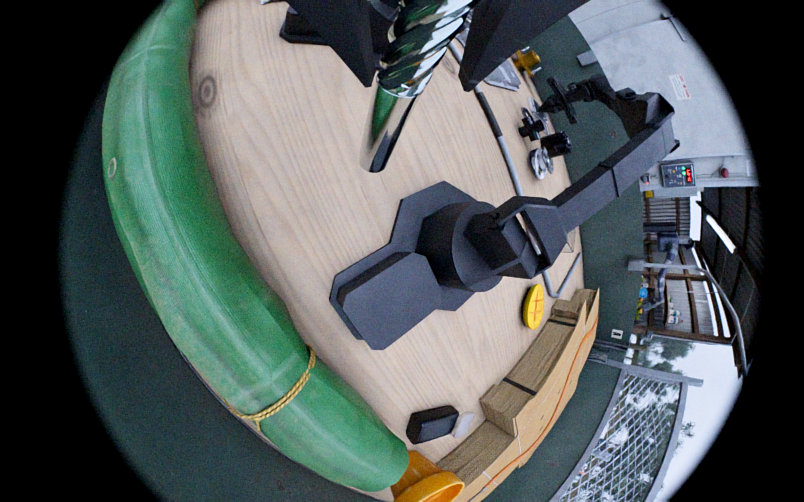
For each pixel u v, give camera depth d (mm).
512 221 197
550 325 536
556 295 554
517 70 510
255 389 111
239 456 111
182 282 86
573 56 369
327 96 225
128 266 86
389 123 54
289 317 180
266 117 187
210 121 146
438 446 350
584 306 497
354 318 205
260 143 189
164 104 59
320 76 215
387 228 280
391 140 64
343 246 251
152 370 74
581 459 349
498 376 436
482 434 390
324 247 239
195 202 101
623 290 616
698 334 607
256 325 124
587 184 161
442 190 314
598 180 153
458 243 236
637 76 510
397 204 287
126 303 70
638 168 132
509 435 353
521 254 206
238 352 105
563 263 615
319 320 236
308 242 229
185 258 89
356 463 143
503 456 324
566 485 286
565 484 292
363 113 254
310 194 227
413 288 240
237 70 148
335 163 240
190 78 108
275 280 209
